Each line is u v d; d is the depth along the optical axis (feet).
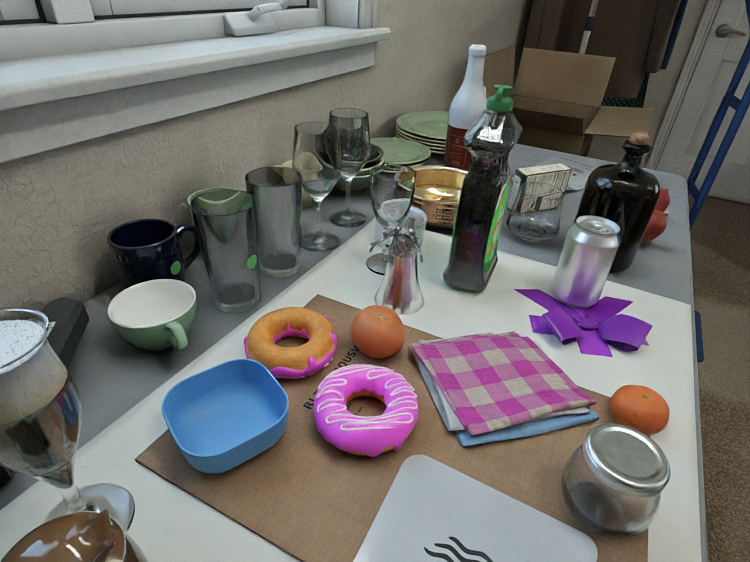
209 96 2.366
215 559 1.166
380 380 1.543
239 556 1.174
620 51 6.755
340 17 3.429
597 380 1.752
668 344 1.948
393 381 1.529
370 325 1.685
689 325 2.064
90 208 2.034
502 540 1.202
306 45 2.750
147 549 1.178
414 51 4.332
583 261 1.992
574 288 2.070
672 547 1.244
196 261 2.405
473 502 1.287
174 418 1.418
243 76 2.526
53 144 1.785
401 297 2.009
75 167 1.925
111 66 1.837
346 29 3.336
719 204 9.671
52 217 1.904
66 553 0.812
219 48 2.342
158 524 1.231
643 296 2.240
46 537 0.828
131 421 1.499
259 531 1.215
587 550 1.196
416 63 4.444
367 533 1.215
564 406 1.543
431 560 1.157
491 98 1.843
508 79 6.172
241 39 2.651
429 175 3.188
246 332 1.886
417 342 1.822
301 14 3.247
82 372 1.732
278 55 2.575
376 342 1.678
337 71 3.278
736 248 8.061
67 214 1.954
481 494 1.308
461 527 1.226
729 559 3.657
